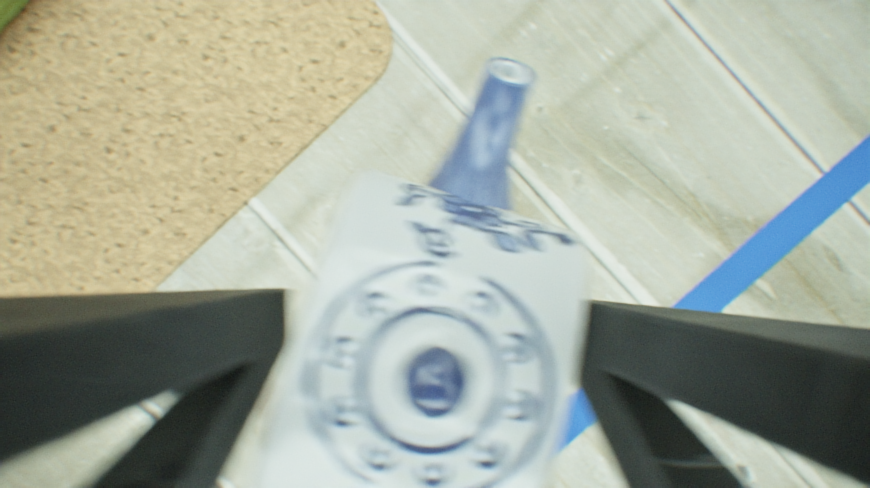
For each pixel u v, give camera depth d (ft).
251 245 1.165
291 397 0.282
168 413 0.270
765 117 1.131
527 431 0.288
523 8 1.132
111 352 0.181
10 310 0.175
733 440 1.160
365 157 1.152
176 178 1.153
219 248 1.167
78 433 0.169
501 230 0.328
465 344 0.289
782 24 1.122
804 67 1.125
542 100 1.139
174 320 0.217
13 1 1.066
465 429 0.286
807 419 0.170
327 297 0.290
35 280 1.169
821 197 1.134
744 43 1.126
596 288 1.153
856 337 0.188
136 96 1.148
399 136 1.149
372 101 1.147
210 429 0.263
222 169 1.150
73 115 1.152
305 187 1.158
